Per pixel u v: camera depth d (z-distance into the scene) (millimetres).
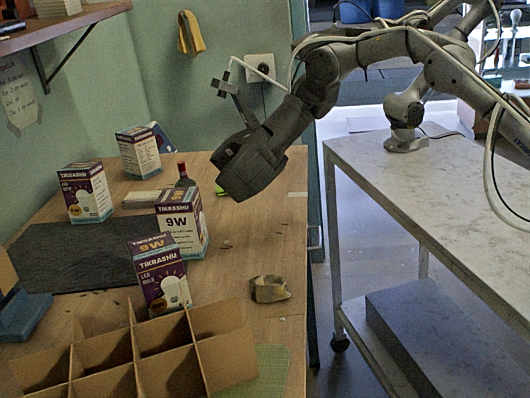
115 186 1228
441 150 1322
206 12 1777
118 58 1671
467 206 1043
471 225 974
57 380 620
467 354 1331
